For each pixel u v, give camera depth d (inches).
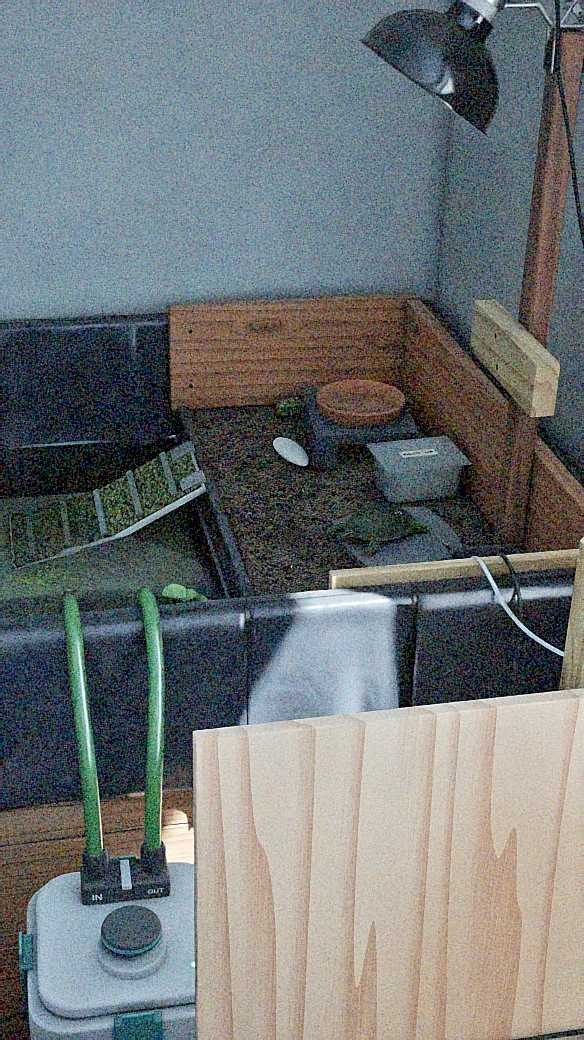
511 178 99.55
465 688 78.40
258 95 107.44
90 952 69.03
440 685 77.99
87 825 70.14
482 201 105.66
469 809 38.48
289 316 112.57
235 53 105.58
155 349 112.73
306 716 76.87
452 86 73.21
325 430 104.36
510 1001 42.61
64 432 114.47
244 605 74.20
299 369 115.00
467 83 73.47
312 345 114.23
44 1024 66.35
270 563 92.92
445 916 40.27
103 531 101.79
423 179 113.52
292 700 76.44
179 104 106.47
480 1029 42.92
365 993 41.06
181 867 74.47
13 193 106.94
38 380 111.90
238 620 73.42
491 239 104.41
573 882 40.75
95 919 70.98
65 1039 66.28
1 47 101.82
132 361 112.14
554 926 41.46
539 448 89.58
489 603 76.42
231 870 37.65
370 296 114.05
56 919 70.91
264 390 115.21
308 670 75.60
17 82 103.19
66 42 102.61
